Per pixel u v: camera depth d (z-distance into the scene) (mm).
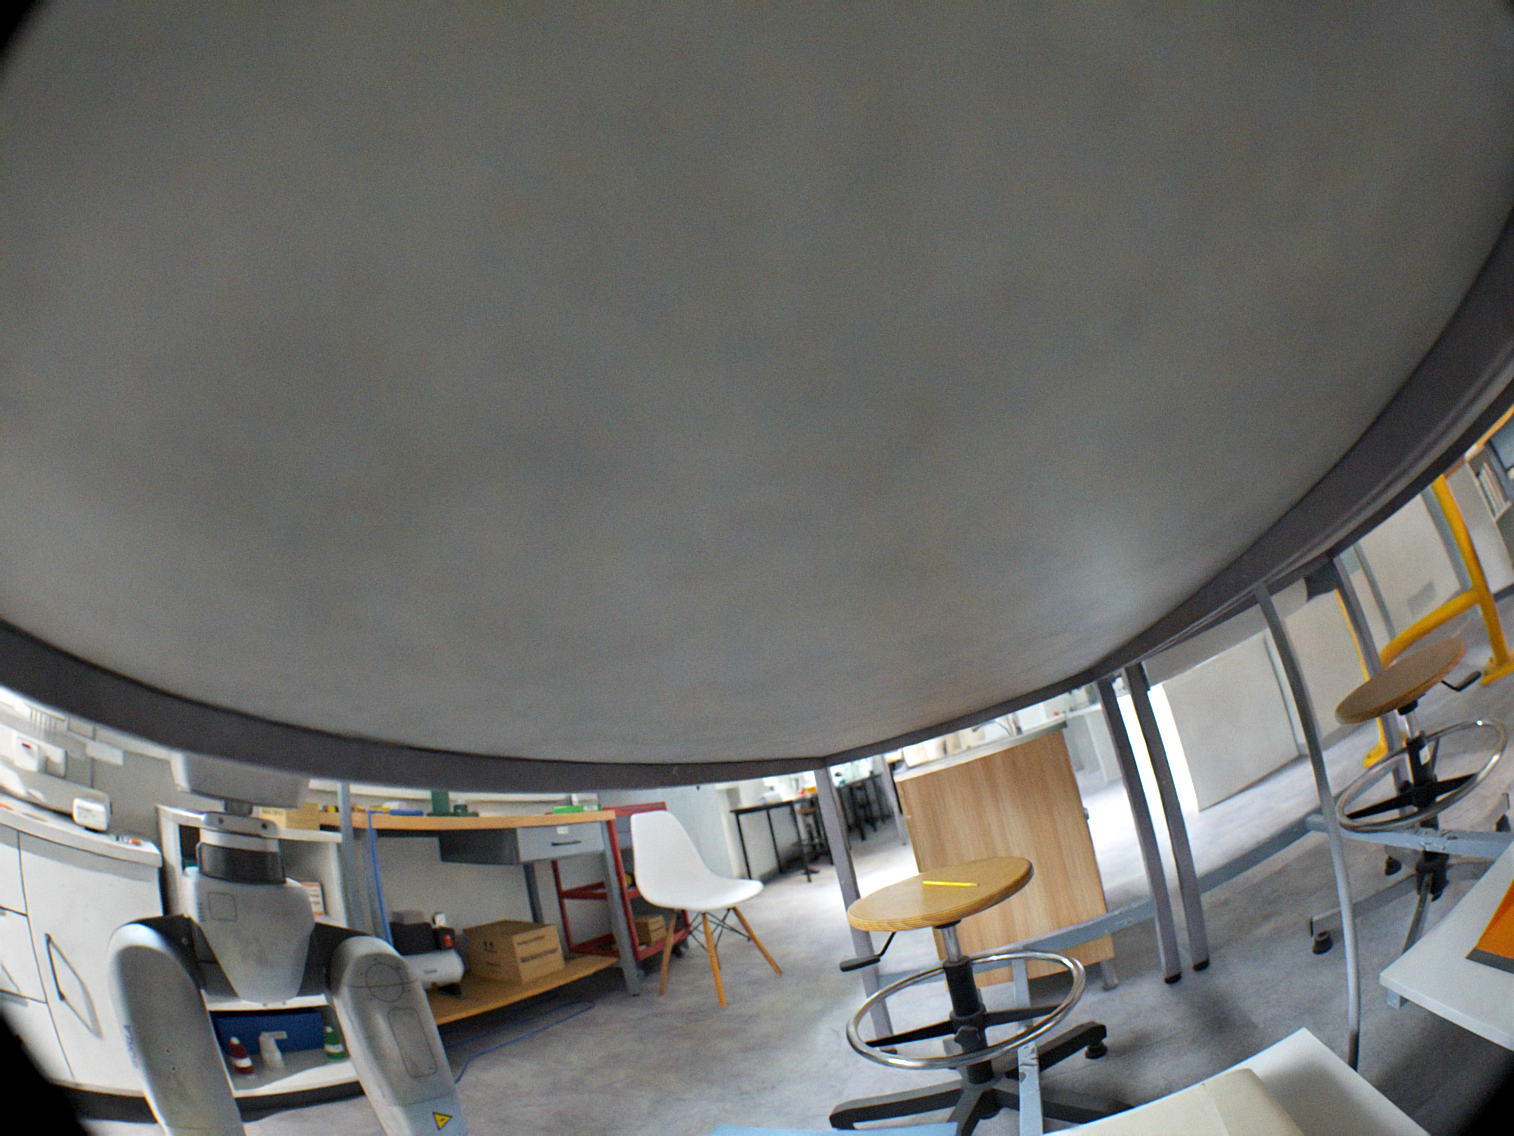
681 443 101
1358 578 1696
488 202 50
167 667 132
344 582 114
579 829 1812
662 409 91
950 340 90
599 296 68
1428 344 113
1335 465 236
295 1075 394
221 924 169
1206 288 83
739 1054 1040
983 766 1237
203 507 72
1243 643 2073
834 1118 599
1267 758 1794
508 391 78
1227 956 683
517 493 102
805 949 2006
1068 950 934
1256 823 1332
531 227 55
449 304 61
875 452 118
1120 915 865
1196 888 805
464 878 1743
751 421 100
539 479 100
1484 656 799
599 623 173
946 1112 590
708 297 72
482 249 55
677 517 124
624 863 2593
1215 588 468
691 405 92
